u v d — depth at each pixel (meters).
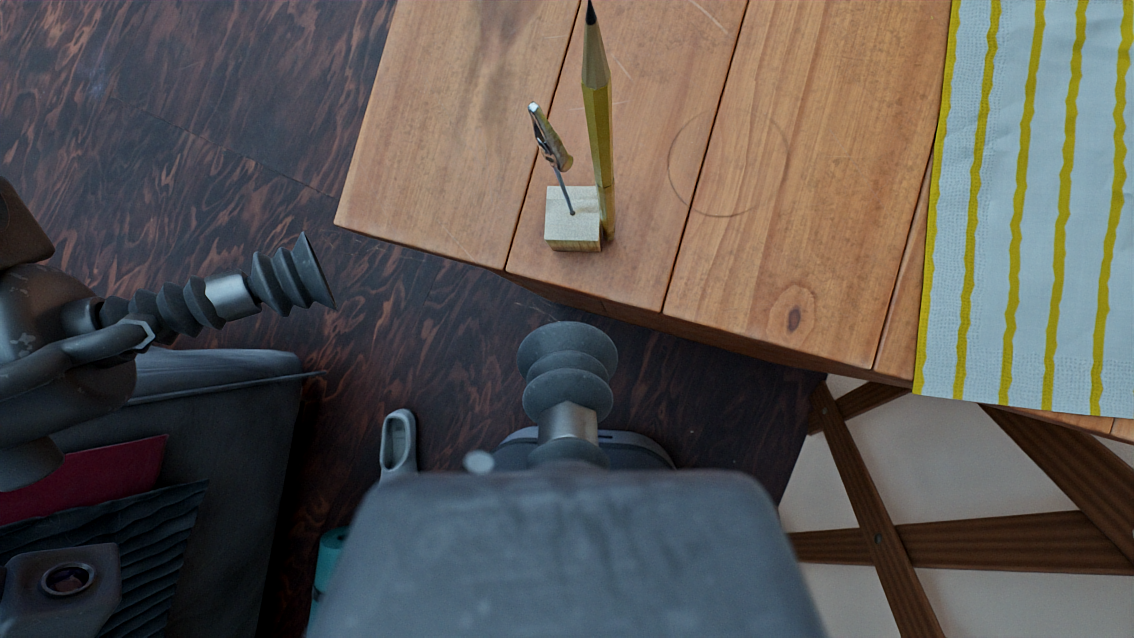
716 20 0.243
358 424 1.083
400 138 0.267
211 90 1.196
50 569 0.121
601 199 0.171
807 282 0.229
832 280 0.228
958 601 0.491
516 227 0.255
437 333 1.066
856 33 0.233
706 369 0.973
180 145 1.200
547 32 0.257
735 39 0.242
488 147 0.259
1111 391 0.207
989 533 0.460
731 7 0.243
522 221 0.253
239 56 1.189
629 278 0.243
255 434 0.836
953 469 0.563
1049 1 0.219
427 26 0.268
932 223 0.221
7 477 0.095
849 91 0.231
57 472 0.514
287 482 1.102
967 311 0.217
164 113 1.214
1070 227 0.211
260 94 1.173
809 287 0.229
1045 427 0.432
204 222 1.177
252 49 1.184
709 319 0.235
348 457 1.082
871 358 0.223
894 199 0.226
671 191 0.242
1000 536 0.448
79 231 1.233
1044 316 0.212
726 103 0.240
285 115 1.159
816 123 0.233
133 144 1.223
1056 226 0.212
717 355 0.971
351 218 0.269
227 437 0.770
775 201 0.234
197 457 0.714
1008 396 0.213
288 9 1.175
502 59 0.260
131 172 1.219
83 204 1.236
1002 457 0.503
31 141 1.274
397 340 1.080
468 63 0.263
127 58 1.241
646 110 0.246
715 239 0.237
